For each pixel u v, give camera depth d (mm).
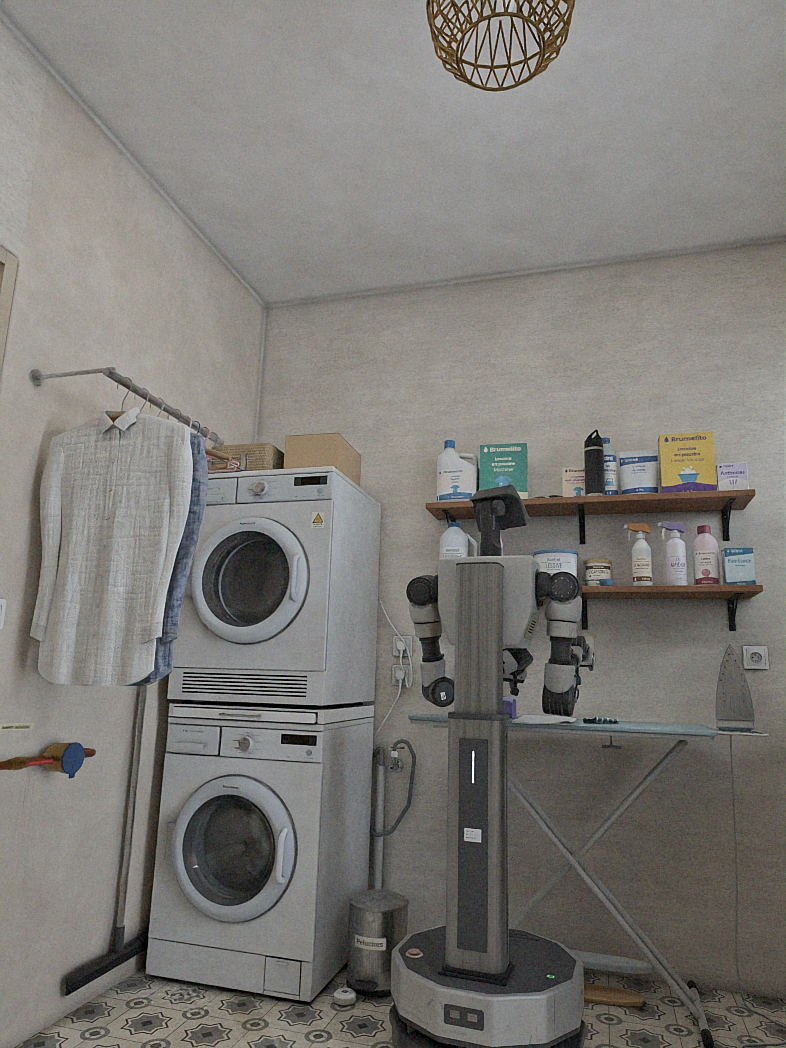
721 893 2444
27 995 1951
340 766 2486
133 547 1886
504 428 3012
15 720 1940
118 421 1957
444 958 1924
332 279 3237
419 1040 1780
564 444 2924
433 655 2276
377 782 2810
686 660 2626
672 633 2659
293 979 2208
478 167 2500
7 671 1919
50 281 2114
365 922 2317
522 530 2900
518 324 3091
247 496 2580
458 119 2287
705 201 2641
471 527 2963
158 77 2158
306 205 2730
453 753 1932
